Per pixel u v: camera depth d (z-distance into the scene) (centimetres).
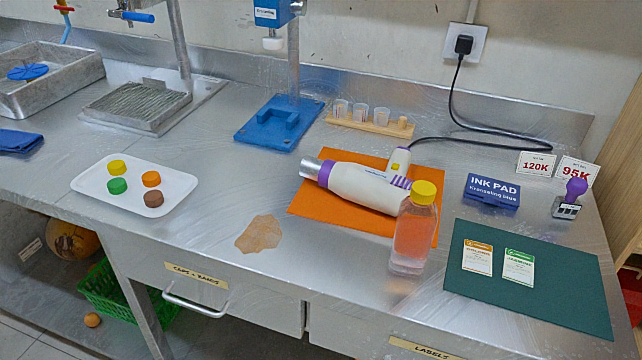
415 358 62.2
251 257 63.9
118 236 69.8
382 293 59.2
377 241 67.6
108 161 81.6
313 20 99.6
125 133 91.8
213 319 131.0
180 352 121.5
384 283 60.7
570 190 69.3
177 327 128.2
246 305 70.1
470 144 92.9
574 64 85.4
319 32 100.9
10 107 92.9
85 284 126.7
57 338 140.8
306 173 75.4
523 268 63.1
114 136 90.7
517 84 92.0
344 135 94.1
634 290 89.6
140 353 120.7
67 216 72.1
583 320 56.0
